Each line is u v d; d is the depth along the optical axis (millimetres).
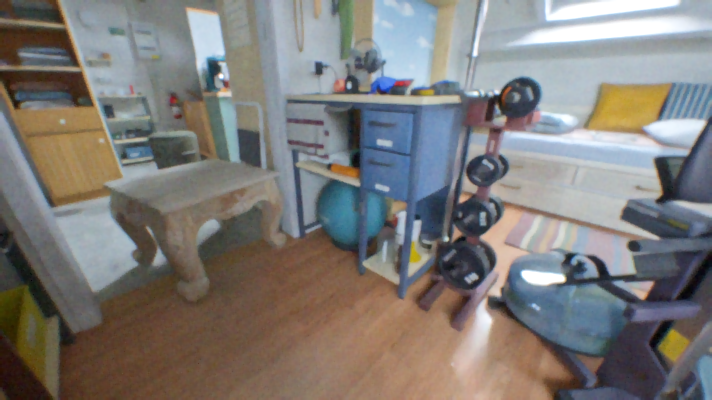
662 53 2021
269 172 1442
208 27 3055
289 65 1398
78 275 1030
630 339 750
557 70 2506
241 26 1580
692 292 675
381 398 846
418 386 881
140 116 3472
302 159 1639
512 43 2332
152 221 1069
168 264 1495
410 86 1089
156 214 1054
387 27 1826
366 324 1118
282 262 1520
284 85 1399
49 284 963
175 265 1102
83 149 2231
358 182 1226
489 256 1179
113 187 1216
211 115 3260
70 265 992
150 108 3621
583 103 2446
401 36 1956
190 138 2336
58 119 2075
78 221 1981
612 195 1814
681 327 644
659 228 674
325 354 989
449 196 1173
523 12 2153
